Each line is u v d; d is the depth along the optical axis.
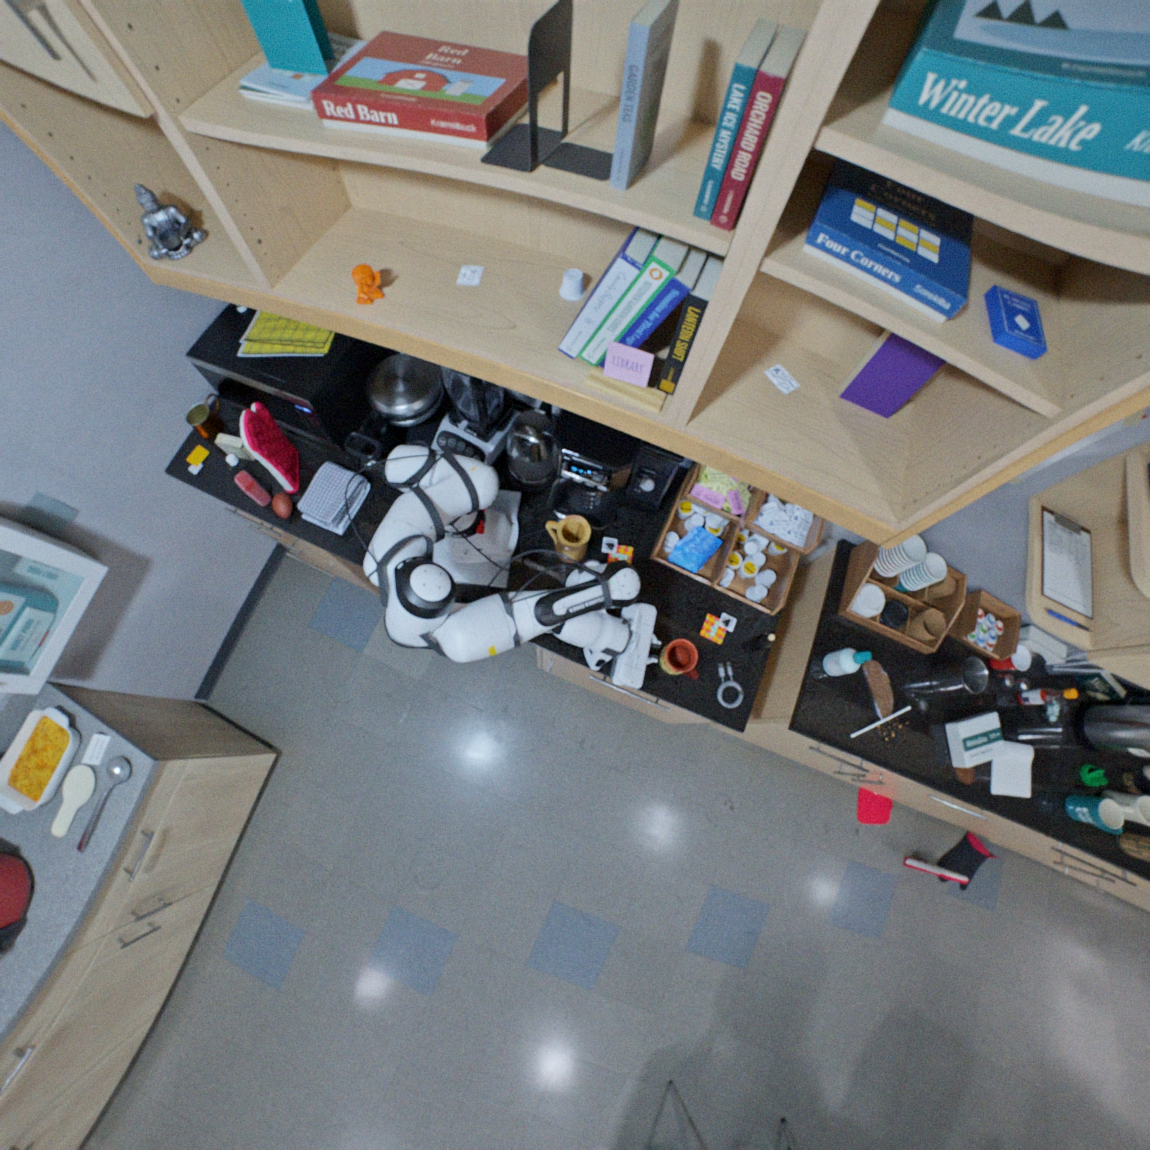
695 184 0.546
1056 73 0.307
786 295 0.824
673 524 1.443
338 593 2.291
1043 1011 1.812
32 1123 1.272
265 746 1.984
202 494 1.676
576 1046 1.765
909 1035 1.776
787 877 1.985
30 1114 1.247
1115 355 0.429
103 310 1.045
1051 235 0.346
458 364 0.940
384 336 0.942
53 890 1.101
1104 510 0.844
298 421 1.393
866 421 0.868
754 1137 1.662
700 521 1.401
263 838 1.966
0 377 0.905
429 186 0.893
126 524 1.392
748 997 1.831
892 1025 1.788
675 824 2.048
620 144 0.477
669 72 0.555
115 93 0.558
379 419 1.324
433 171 0.560
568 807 2.059
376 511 1.435
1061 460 0.814
